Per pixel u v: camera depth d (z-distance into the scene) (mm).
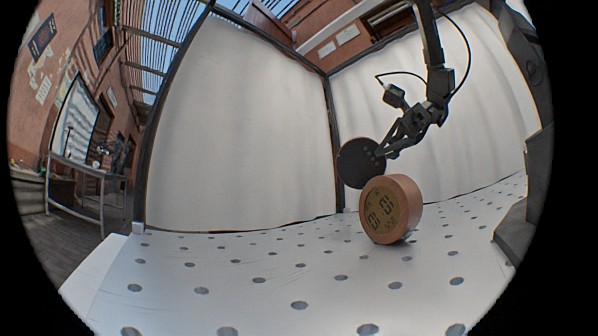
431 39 181
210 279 90
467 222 83
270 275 112
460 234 71
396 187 155
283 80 549
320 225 336
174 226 212
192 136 292
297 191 443
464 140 241
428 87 236
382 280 73
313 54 1518
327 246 188
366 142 257
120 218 1449
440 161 288
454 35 254
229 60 415
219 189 304
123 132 3856
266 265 135
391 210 155
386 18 764
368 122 539
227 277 100
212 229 262
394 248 125
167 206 218
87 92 1067
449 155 281
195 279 84
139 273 57
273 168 388
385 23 856
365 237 196
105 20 1008
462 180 225
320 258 148
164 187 227
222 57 397
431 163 320
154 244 125
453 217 125
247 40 492
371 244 161
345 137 596
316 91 670
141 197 169
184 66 323
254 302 67
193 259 122
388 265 93
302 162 479
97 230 701
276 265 136
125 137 4167
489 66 146
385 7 730
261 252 175
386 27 887
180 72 314
